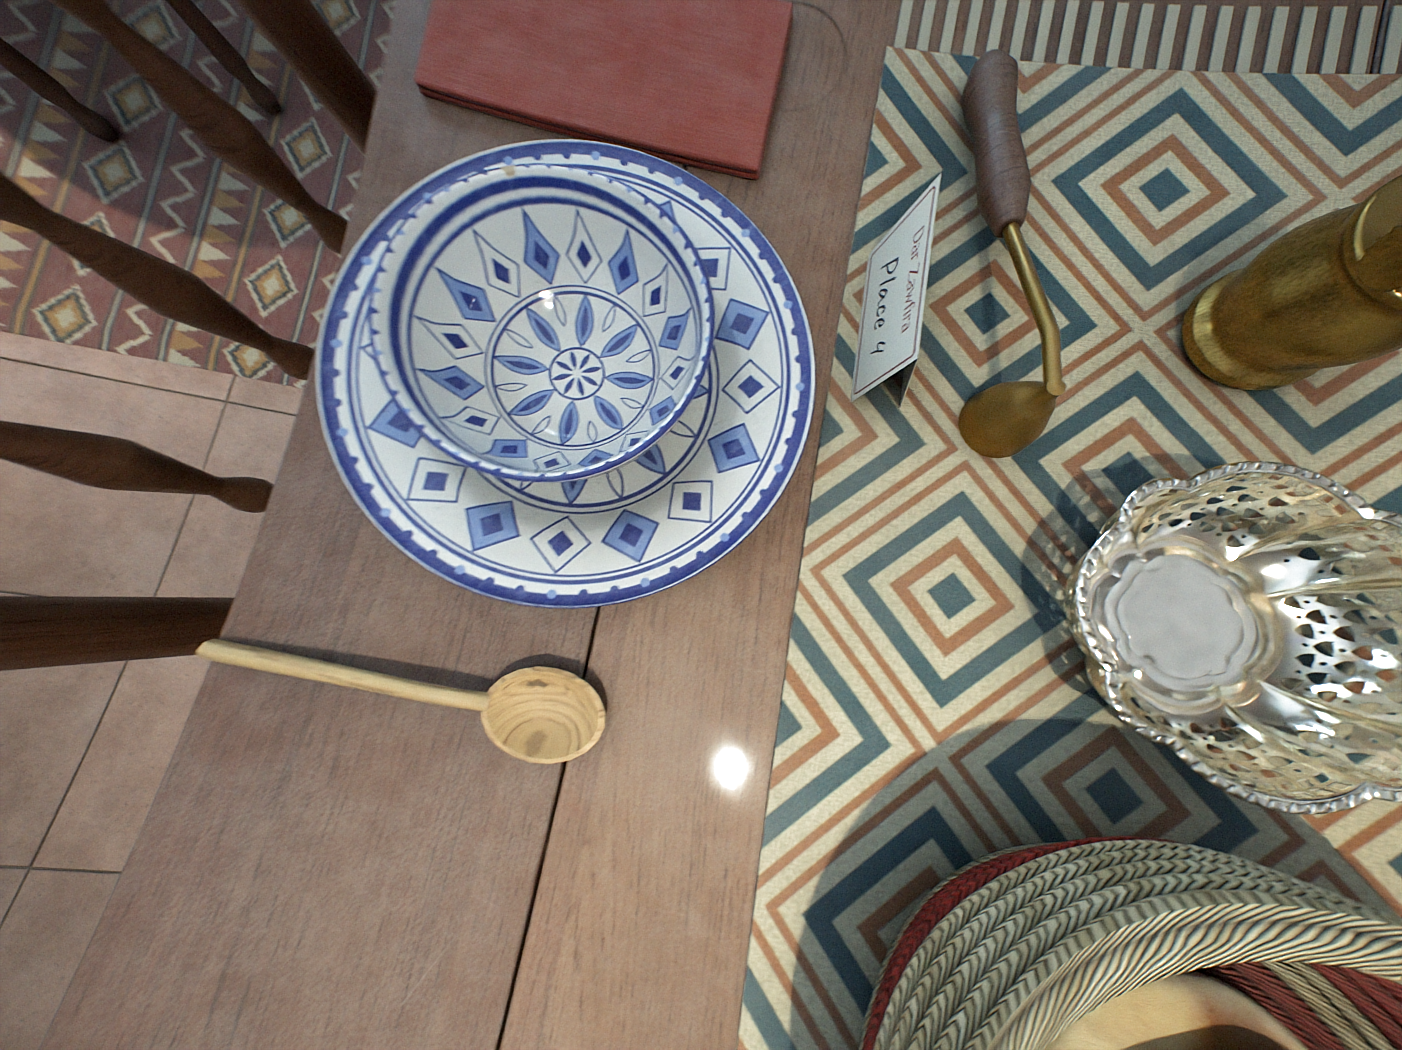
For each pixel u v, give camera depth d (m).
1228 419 0.268
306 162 1.097
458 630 0.250
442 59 0.285
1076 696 0.248
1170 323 0.275
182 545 0.990
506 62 0.286
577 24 0.289
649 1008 0.229
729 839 0.238
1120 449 0.266
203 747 0.242
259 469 1.013
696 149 0.281
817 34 0.300
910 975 0.185
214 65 1.120
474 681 0.246
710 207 0.263
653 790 0.241
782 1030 0.227
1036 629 0.252
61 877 0.913
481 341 0.241
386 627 0.250
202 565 0.985
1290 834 0.241
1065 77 0.295
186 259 1.064
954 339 0.274
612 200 0.218
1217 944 0.154
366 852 0.236
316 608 0.251
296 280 1.062
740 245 0.260
